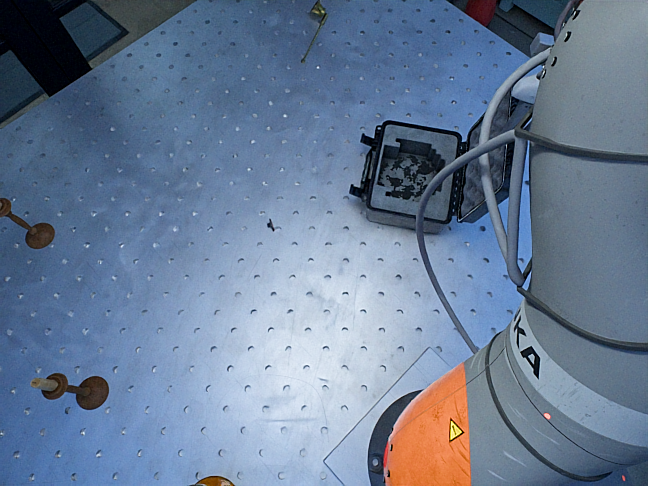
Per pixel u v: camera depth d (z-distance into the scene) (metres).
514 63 1.186
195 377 0.910
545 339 0.331
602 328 0.288
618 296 0.274
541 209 0.288
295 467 0.851
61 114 1.137
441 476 0.424
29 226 0.976
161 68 1.187
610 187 0.244
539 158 0.275
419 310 0.956
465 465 0.405
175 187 1.062
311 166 1.081
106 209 1.043
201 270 0.990
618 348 0.286
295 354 0.925
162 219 1.033
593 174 0.246
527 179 1.065
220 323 0.948
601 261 0.268
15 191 1.061
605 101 0.229
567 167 0.256
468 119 1.125
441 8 1.255
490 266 0.989
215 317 0.953
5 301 0.968
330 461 0.838
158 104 1.146
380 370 0.924
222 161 1.087
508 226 0.314
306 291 0.971
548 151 0.264
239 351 0.927
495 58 1.192
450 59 1.192
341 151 1.095
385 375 0.909
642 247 0.255
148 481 0.845
